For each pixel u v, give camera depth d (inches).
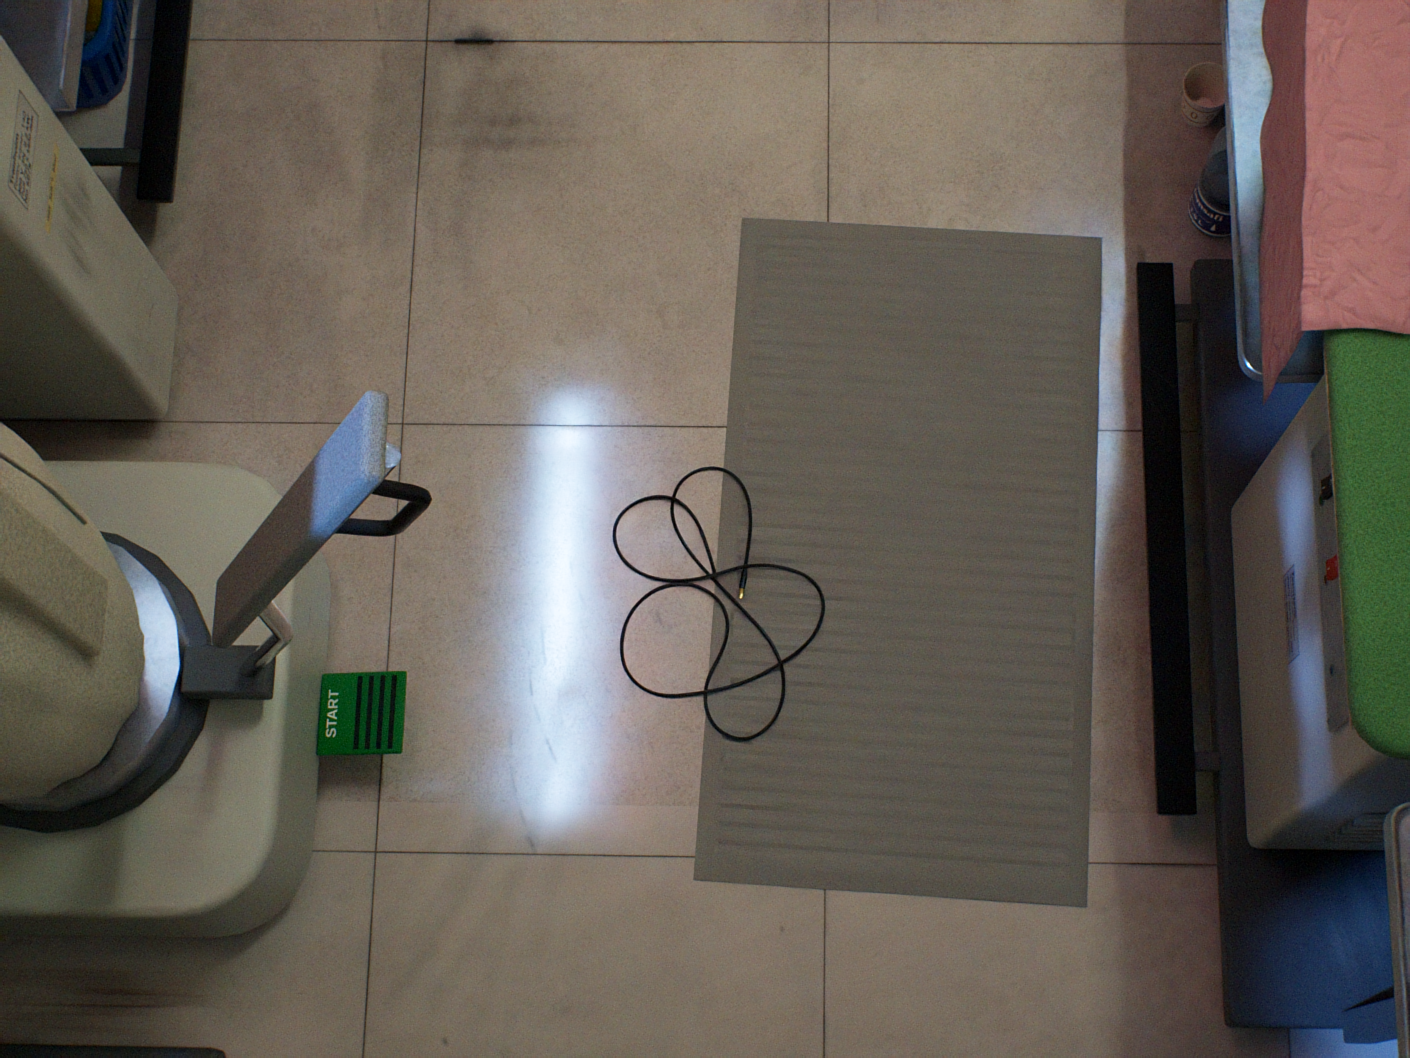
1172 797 111.47
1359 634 81.05
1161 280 119.51
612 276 124.86
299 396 123.30
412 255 125.56
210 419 123.05
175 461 122.40
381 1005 113.60
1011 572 118.92
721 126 127.36
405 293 124.91
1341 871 111.32
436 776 116.94
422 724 117.76
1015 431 121.24
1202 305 120.25
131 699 102.29
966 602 118.51
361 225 126.18
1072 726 116.45
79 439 122.92
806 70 128.24
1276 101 93.65
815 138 126.98
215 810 106.01
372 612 119.61
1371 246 85.02
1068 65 127.87
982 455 120.96
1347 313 84.26
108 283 110.11
